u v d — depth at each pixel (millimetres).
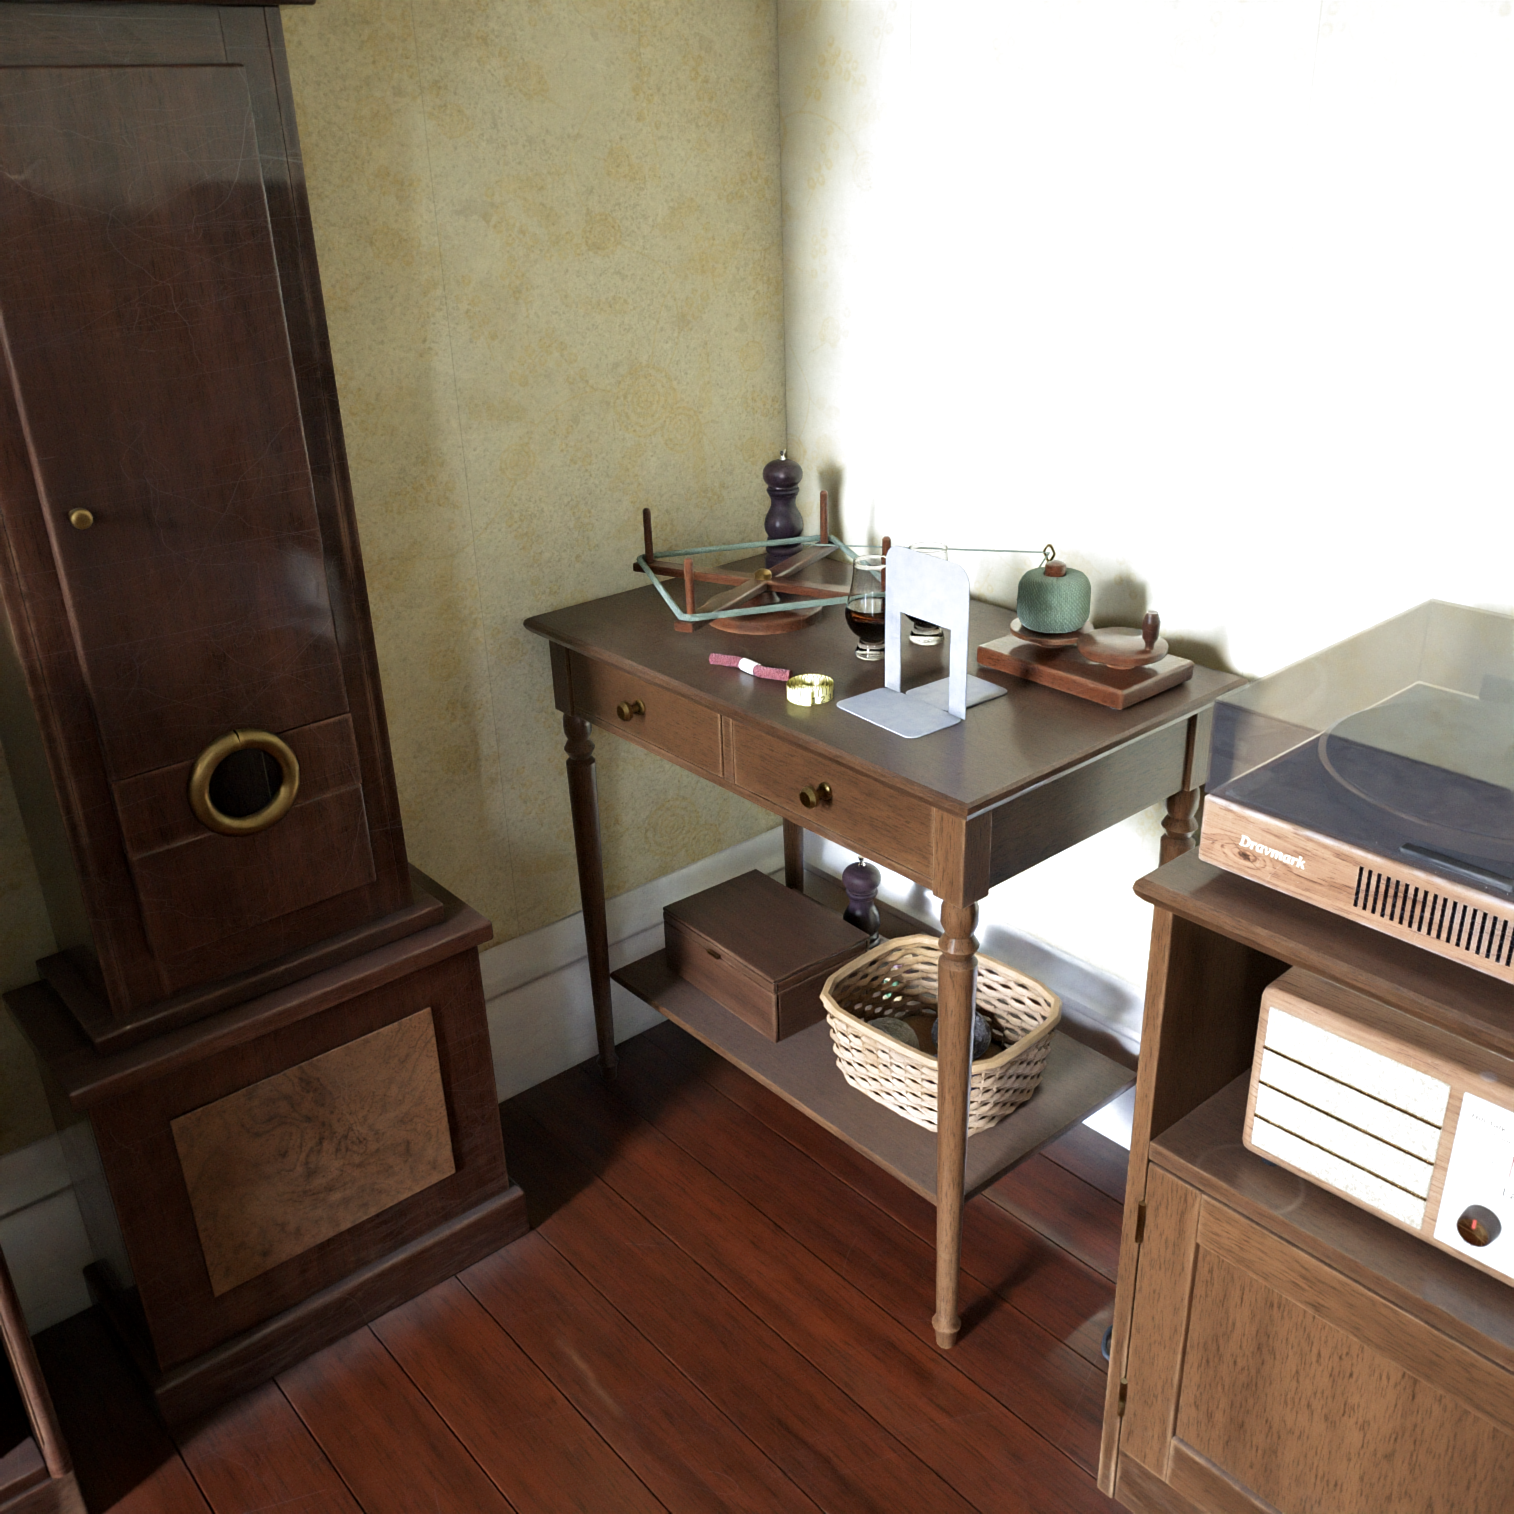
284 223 1310
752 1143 1978
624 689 1740
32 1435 1453
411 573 1755
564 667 1830
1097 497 1693
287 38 1478
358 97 1542
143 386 1257
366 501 1688
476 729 1885
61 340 1203
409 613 1769
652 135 1791
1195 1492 1355
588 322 1811
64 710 1312
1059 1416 1552
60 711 1310
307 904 1519
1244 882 1159
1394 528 1427
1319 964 1058
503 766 1931
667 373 1914
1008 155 1648
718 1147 1973
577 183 1743
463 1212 1766
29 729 1334
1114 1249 1774
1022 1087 1728
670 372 1917
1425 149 1301
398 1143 1662
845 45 1786
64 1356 1672
